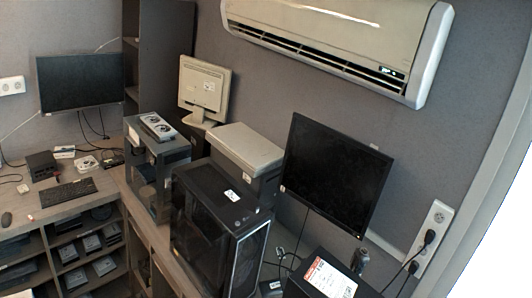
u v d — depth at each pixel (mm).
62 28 1426
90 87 1594
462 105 853
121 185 1519
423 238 984
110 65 1641
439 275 985
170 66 1725
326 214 1100
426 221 966
